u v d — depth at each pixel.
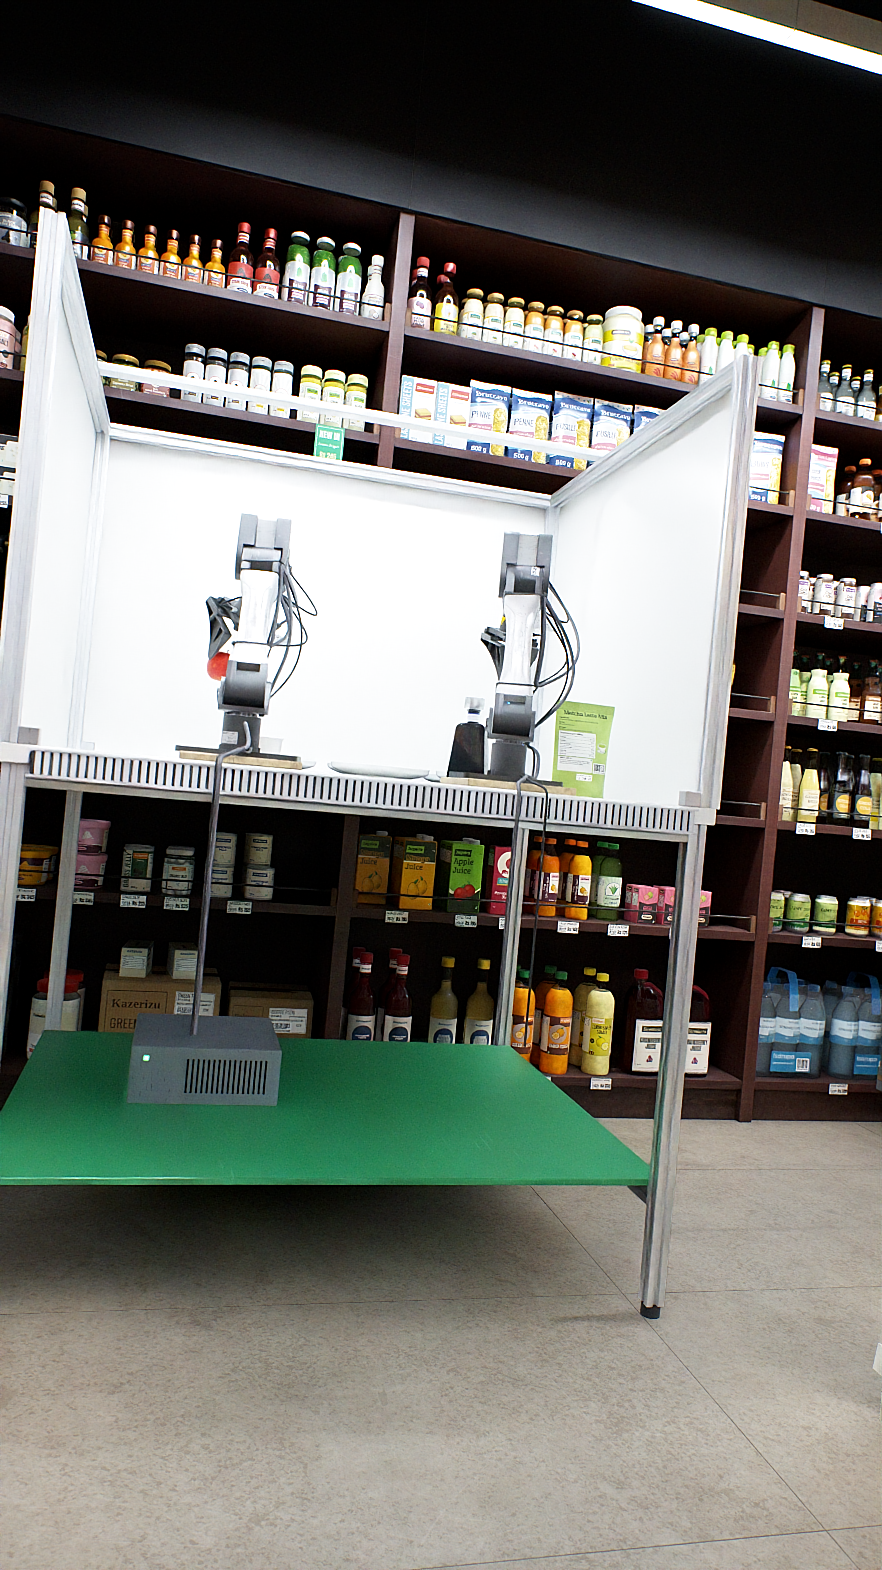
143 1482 1.285
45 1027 2.472
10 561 1.543
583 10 2.830
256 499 2.609
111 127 2.540
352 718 2.674
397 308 2.739
